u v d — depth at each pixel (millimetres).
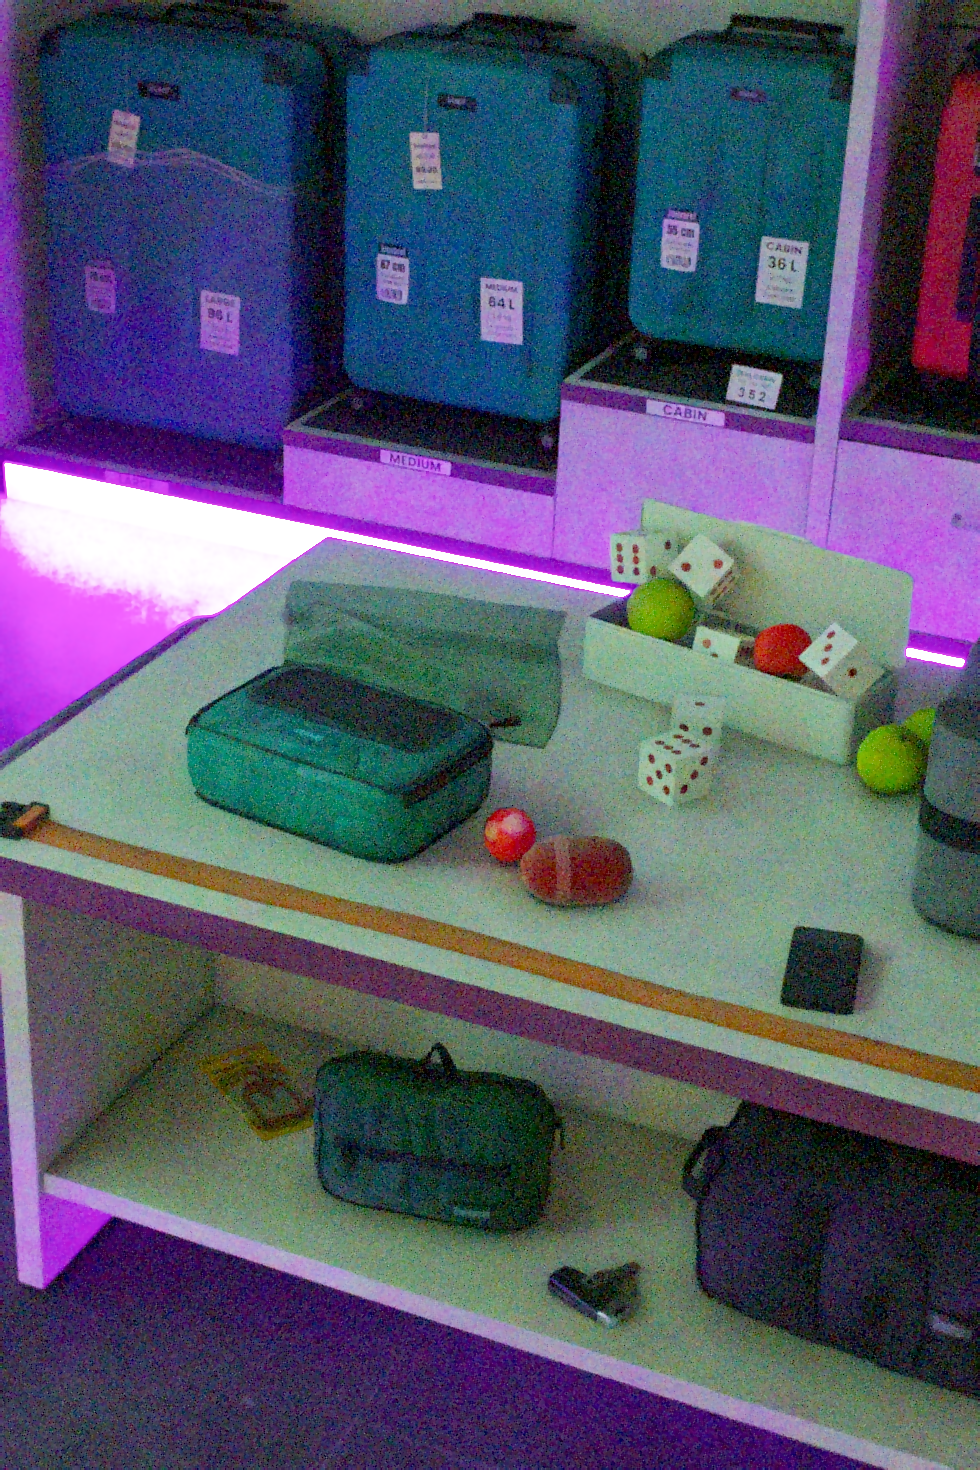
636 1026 1954
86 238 4173
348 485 4086
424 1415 2331
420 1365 2395
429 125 3853
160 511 4351
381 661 2542
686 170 3724
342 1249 2312
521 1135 2288
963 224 3535
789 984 1998
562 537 3957
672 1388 2173
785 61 3616
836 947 2054
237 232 4051
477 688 2453
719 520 2501
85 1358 2384
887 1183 2131
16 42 4137
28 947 2277
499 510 3985
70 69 4056
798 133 3638
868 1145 2167
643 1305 2256
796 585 2478
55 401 4500
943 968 2054
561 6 4048
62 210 4175
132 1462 2259
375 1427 2314
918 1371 2160
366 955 2037
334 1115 2323
